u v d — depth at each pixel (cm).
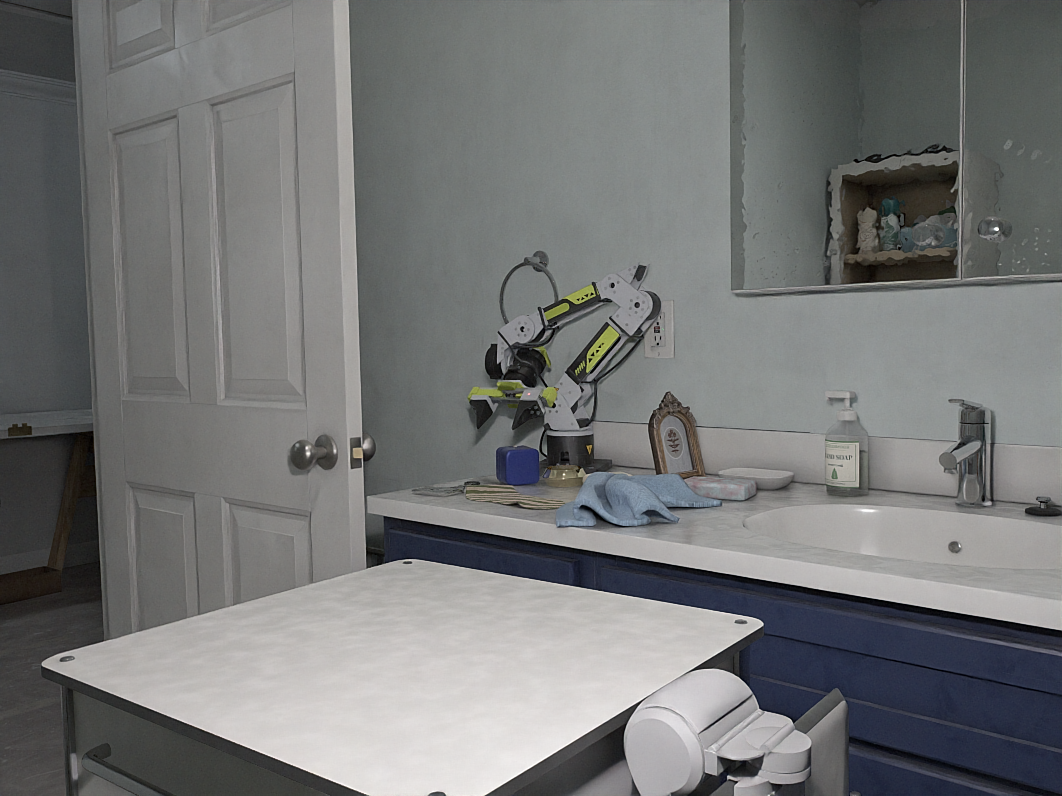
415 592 97.2
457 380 231.2
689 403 188.2
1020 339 147.9
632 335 196.2
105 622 242.8
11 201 467.1
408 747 60.4
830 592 114.7
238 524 194.2
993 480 149.9
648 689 69.4
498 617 87.9
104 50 215.6
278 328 181.3
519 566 145.5
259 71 179.6
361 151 249.6
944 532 142.2
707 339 184.6
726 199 180.0
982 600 99.9
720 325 182.6
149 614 219.2
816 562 112.7
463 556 153.5
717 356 183.4
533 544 146.2
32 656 350.1
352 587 99.6
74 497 474.7
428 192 233.8
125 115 211.5
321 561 177.1
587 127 200.5
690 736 60.9
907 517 145.6
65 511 473.3
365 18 245.2
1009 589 99.5
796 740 62.0
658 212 190.2
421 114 233.7
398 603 93.3
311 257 173.3
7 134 464.8
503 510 150.5
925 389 157.9
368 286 251.2
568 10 201.9
